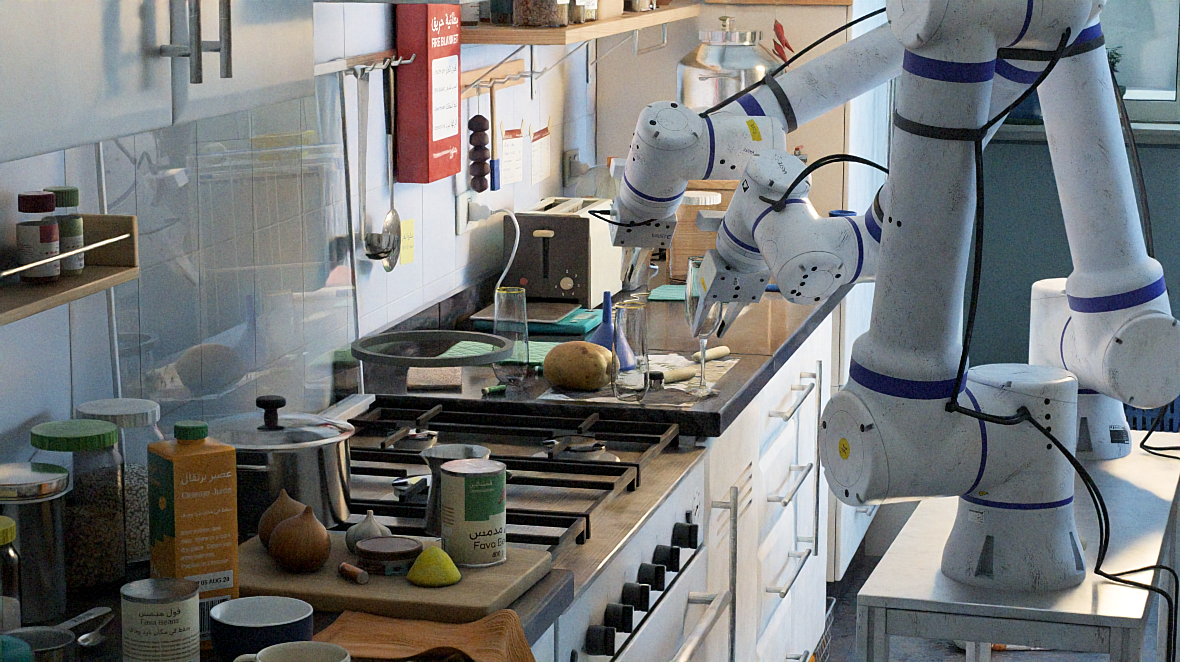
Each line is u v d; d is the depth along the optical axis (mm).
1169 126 7827
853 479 3313
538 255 4636
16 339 2833
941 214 3193
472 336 3456
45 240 2757
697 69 5114
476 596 2685
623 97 5537
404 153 4135
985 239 8044
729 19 5151
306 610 2501
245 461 3030
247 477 3033
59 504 2664
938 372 3251
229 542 2556
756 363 4173
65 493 2681
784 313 4680
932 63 3133
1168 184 7879
